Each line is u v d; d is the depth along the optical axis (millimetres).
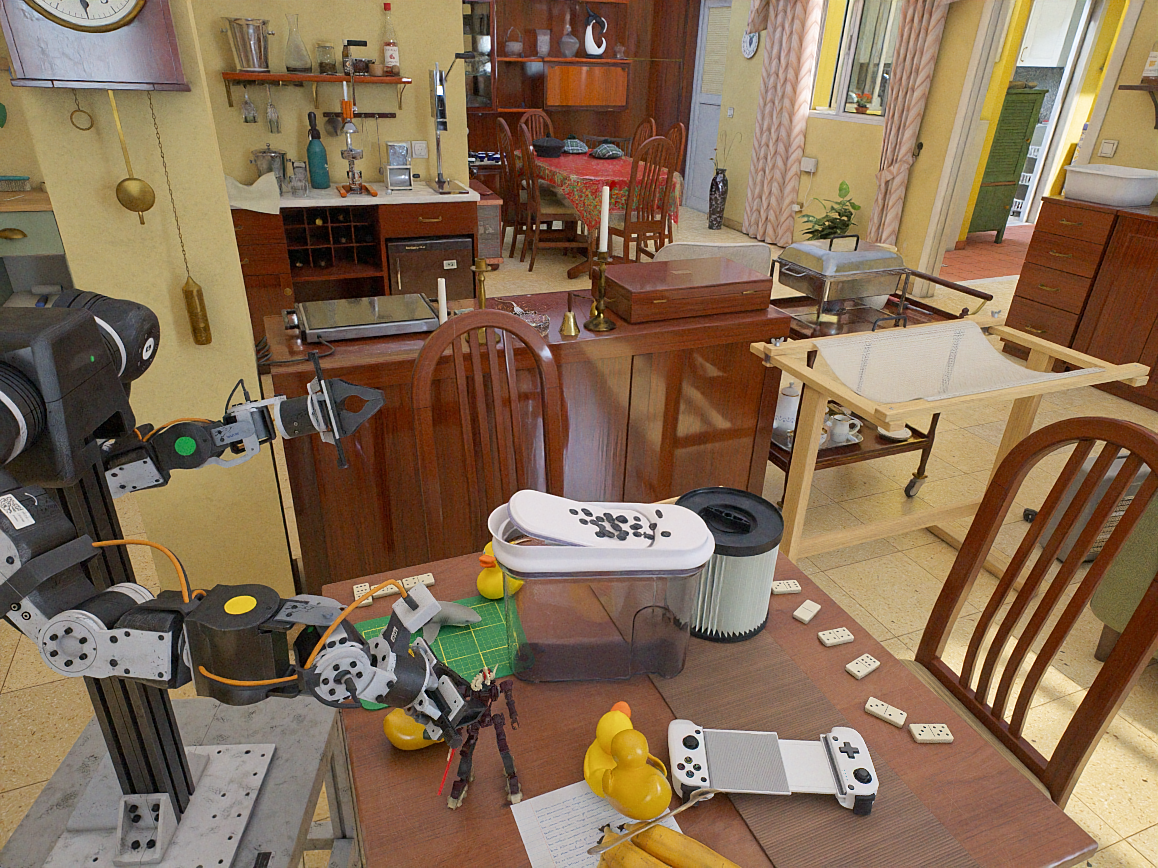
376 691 699
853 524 2757
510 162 5948
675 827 847
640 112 7864
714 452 2412
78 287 1546
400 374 1880
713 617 1112
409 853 812
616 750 813
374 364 1843
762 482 2546
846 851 826
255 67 3434
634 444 2264
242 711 1314
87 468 878
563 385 2086
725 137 7060
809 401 1978
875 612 2322
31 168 3445
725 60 7429
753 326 2243
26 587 669
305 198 3522
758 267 3258
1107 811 1740
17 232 3167
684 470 2396
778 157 6496
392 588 1189
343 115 3513
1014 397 1860
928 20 4932
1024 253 6774
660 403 2243
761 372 2343
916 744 962
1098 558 1159
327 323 1959
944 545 2656
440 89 3716
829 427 2932
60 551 696
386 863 802
